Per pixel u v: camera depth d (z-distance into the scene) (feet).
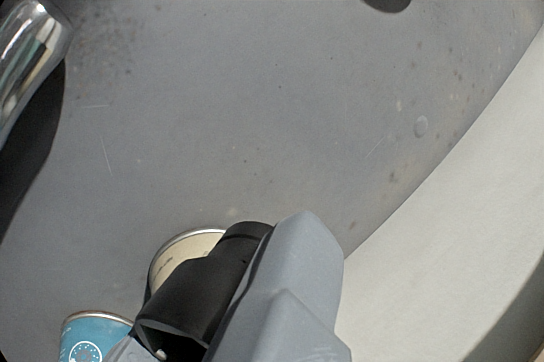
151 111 0.371
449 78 0.588
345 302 0.622
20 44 0.173
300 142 0.489
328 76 0.464
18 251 0.329
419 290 0.543
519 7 0.643
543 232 0.436
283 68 0.428
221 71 0.392
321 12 0.415
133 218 0.413
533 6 0.688
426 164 0.652
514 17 0.643
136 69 0.340
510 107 0.699
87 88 0.317
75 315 0.407
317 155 0.512
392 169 0.605
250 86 0.419
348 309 0.605
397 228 0.684
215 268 0.184
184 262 0.200
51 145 0.317
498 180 0.591
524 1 0.649
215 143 0.429
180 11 0.334
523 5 0.652
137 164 0.388
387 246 0.666
